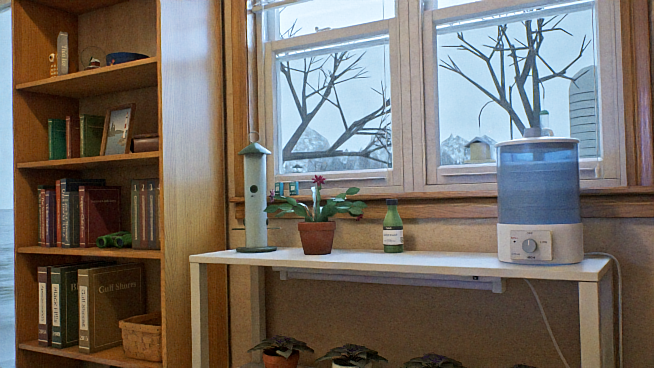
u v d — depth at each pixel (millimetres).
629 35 1436
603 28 1534
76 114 2464
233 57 2071
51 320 2166
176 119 1883
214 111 2040
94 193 2161
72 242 2134
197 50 1978
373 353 1635
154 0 2253
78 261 2448
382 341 1783
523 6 1647
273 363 1697
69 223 2126
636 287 1435
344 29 1932
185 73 1925
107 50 2389
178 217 1876
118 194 2253
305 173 2016
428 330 1708
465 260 1423
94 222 2156
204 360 1715
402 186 1811
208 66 2022
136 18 2303
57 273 2123
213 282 2006
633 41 1432
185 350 1882
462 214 1643
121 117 2155
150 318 2107
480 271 1285
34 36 2314
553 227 1278
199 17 1992
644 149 1416
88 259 2438
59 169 2388
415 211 1717
